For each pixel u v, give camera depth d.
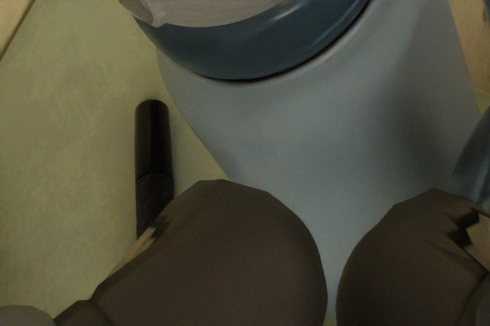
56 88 0.475
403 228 0.085
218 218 0.076
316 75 0.217
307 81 0.217
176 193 0.426
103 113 0.458
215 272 0.073
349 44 0.215
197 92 0.231
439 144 0.255
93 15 0.485
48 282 0.432
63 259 0.434
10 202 0.458
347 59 0.217
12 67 0.492
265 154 0.232
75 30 0.485
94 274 0.425
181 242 0.075
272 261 0.075
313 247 0.079
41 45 0.490
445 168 0.263
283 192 0.247
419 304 0.079
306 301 0.076
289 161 0.233
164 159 0.420
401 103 0.231
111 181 0.441
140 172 0.417
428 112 0.243
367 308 0.084
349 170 0.239
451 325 0.076
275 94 0.219
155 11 0.199
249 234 0.075
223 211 0.076
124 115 0.453
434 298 0.078
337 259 0.277
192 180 0.426
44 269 0.436
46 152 0.462
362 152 0.235
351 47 0.216
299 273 0.076
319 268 0.079
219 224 0.075
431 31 0.231
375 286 0.084
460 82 0.259
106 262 0.425
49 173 0.456
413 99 0.234
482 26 1.030
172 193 0.416
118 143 0.448
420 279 0.080
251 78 0.216
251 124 0.227
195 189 0.082
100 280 0.423
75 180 0.449
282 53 0.207
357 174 0.241
